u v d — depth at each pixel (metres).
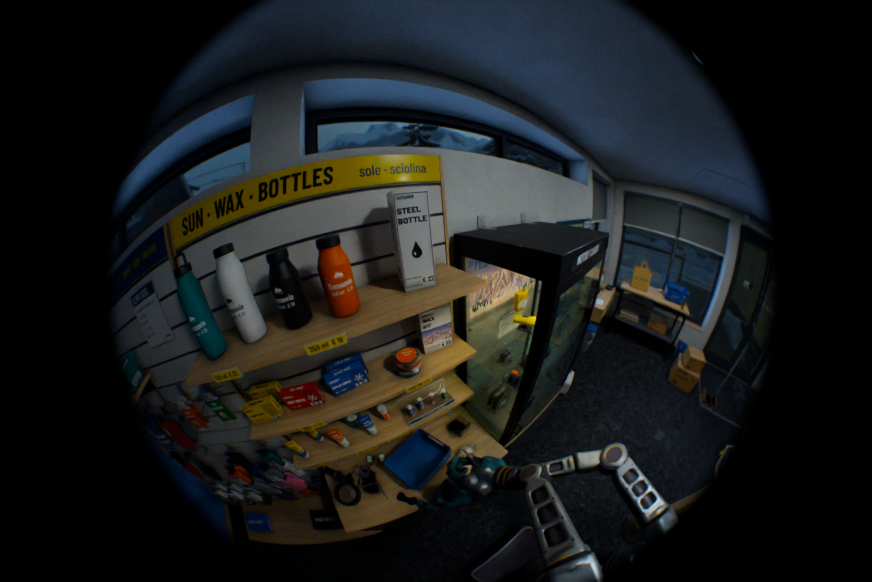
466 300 0.785
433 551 0.413
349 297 0.374
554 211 1.060
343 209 0.452
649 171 1.064
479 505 0.801
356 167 0.428
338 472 0.525
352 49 0.231
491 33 0.213
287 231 0.383
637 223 1.977
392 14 0.131
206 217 0.220
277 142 0.295
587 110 0.535
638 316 2.082
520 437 0.945
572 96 0.462
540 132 0.852
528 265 0.443
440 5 0.115
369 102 0.495
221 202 0.240
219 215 0.246
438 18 0.163
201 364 0.175
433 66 0.392
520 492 0.842
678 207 1.271
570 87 0.400
